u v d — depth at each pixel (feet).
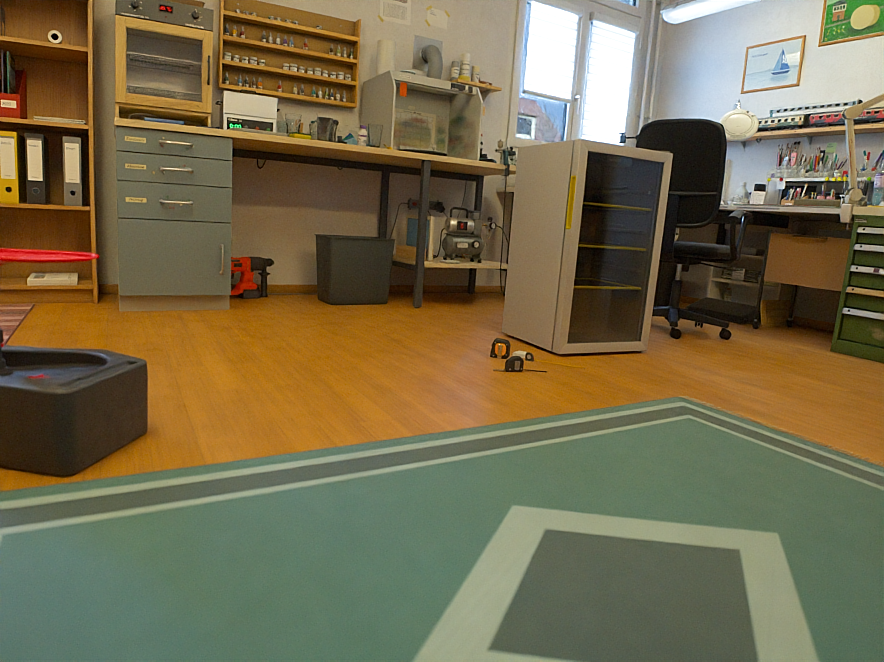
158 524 3.045
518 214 8.559
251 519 3.177
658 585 2.822
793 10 12.371
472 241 11.891
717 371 7.596
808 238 10.484
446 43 12.459
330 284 10.660
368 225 12.448
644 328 8.300
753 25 13.215
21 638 2.146
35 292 8.924
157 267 8.761
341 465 3.955
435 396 5.700
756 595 2.773
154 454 3.928
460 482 3.828
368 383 5.976
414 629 2.410
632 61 14.963
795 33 12.371
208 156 8.794
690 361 8.095
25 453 3.467
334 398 5.418
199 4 9.214
